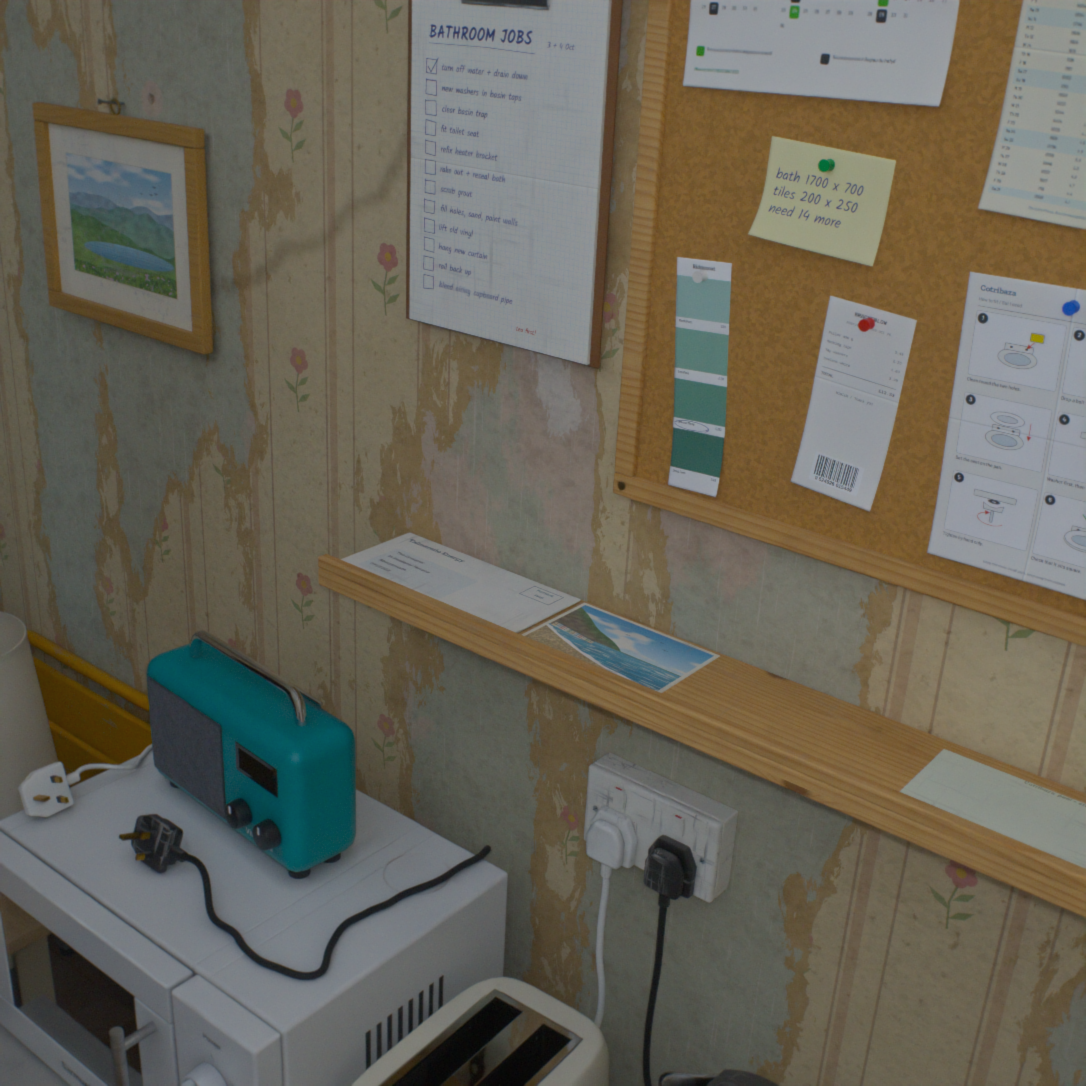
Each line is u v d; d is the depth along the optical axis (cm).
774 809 121.6
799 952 124.5
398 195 129.0
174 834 132.8
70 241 162.7
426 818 153.5
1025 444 96.2
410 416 136.6
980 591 101.0
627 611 125.8
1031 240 91.9
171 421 162.7
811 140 99.9
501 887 136.3
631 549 123.4
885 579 105.8
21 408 184.0
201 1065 118.0
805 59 98.0
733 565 116.8
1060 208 89.5
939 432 100.2
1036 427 95.3
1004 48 89.4
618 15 106.6
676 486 116.0
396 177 128.5
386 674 150.7
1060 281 91.5
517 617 123.7
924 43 92.4
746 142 103.3
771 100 101.0
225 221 146.0
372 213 131.8
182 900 129.9
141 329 157.3
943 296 97.0
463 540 136.8
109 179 154.4
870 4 94.1
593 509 124.9
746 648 118.4
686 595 120.9
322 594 153.8
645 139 108.1
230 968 121.6
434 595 127.1
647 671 116.2
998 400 96.5
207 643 138.4
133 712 188.2
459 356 130.0
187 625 173.2
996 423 97.1
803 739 107.2
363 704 154.8
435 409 134.1
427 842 140.5
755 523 112.0
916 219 96.6
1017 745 104.6
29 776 139.4
